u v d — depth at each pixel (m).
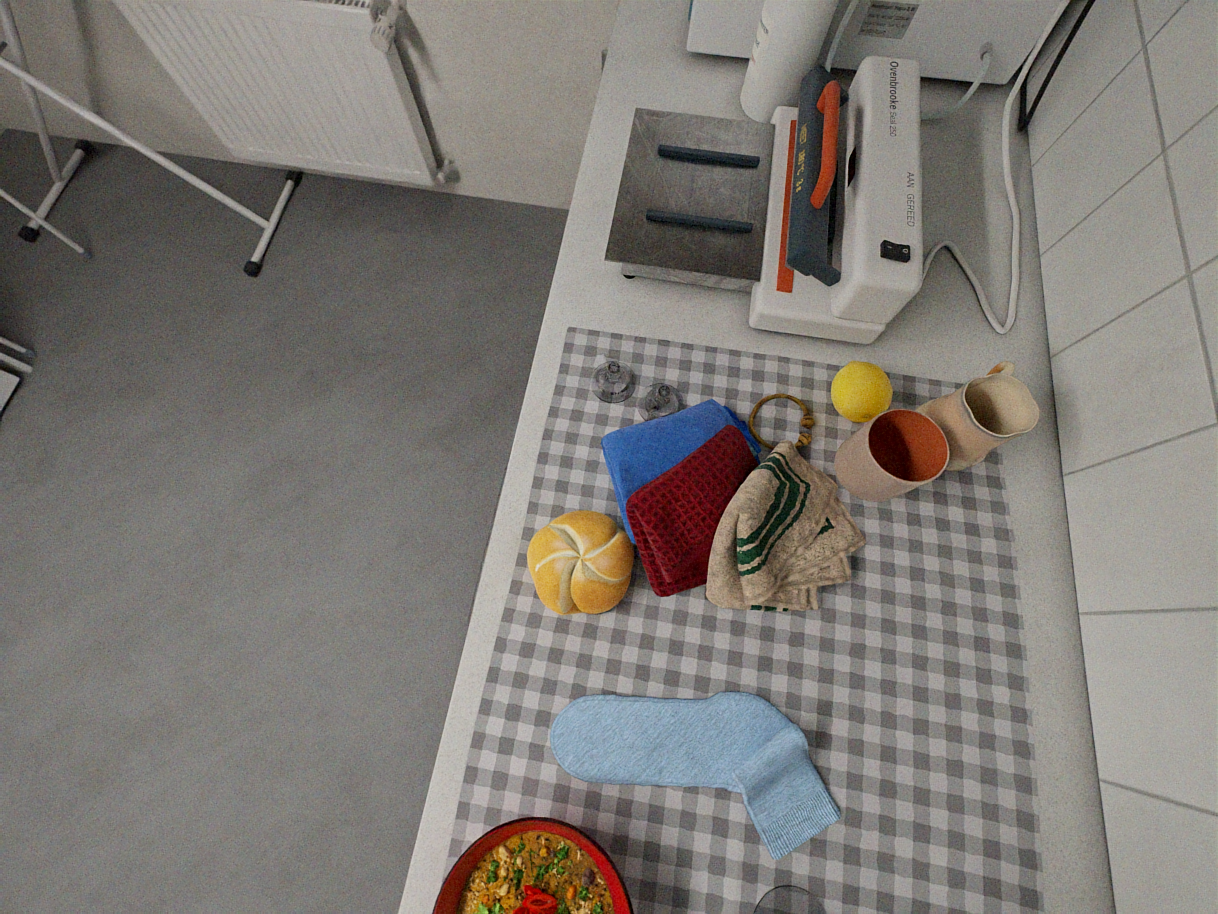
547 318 0.643
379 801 1.264
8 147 1.931
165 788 1.277
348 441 1.560
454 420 1.579
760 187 0.643
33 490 1.518
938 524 0.557
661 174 0.651
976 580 0.539
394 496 1.505
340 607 1.408
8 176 1.888
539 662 0.517
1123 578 0.488
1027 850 0.465
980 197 0.697
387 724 1.317
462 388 1.613
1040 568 0.543
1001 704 0.502
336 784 1.276
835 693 0.506
